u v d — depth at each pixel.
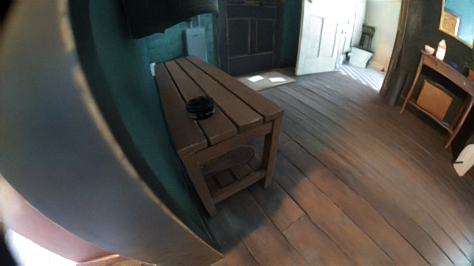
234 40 1.615
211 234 0.439
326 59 2.039
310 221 0.581
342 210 0.600
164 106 0.487
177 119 0.426
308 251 0.475
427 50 0.773
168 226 0.153
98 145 0.068
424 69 1.005
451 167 0.605
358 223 0.532
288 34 1.942
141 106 0.247
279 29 1.813
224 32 1.485
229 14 1.387
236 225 0.583
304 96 1.491
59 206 0.057
